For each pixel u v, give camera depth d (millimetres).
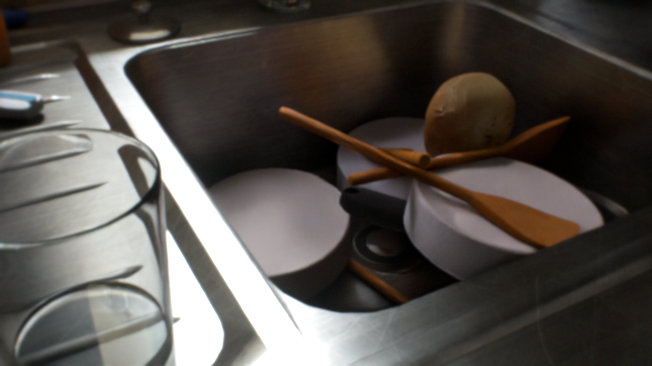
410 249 623
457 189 486
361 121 733
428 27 722
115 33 592
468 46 733
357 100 718
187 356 295
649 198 577
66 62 565
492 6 699
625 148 588
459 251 466
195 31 616
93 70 537
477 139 566
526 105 683
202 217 372
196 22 636
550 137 598
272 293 321
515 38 678
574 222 483
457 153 568
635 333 306
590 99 611
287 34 640
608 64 587
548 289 325
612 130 597
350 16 667
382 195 553
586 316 315
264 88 654
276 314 309
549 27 644
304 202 602
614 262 343
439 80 758
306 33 650
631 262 343
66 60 564
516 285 329
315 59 669
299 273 536
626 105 579
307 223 579
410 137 707
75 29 614
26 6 654
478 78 574
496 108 568
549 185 542
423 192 499
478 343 297
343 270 596
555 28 642
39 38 593
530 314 311
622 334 306
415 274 593
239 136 664
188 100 620
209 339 303
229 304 316
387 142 699
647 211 385
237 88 639
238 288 323
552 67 643
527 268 340
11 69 546
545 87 656
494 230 467
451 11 720
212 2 682
